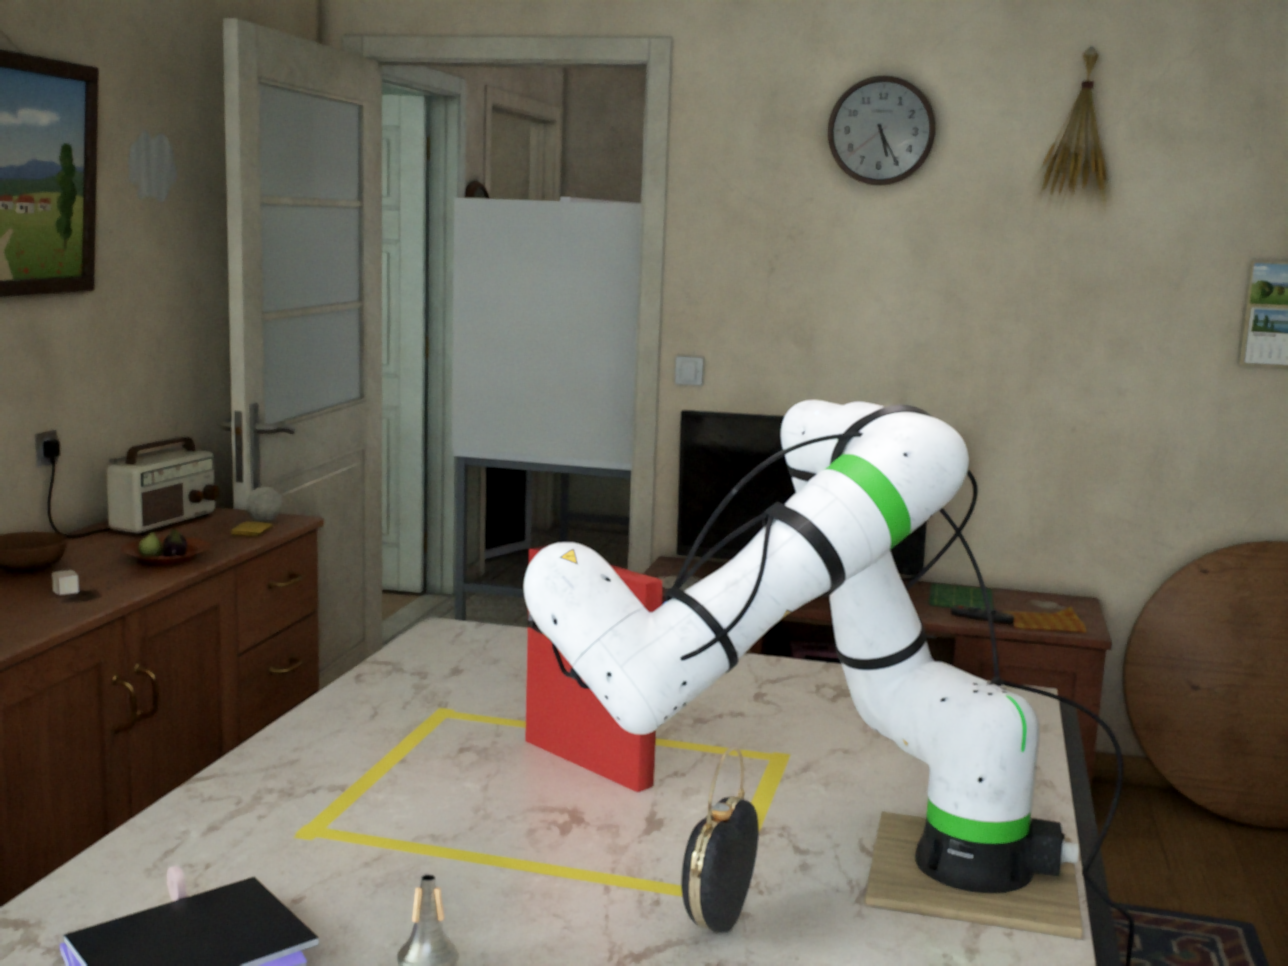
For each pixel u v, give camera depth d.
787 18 3.875
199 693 2.981
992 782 1.737
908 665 1.870
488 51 4.092
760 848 1.888
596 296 4.792
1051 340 3.862
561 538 6.446
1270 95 3.615
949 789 1.765
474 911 1.689
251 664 3.180
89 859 1.784
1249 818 3.761
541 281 4.831
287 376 3.775
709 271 4.061
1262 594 3.790
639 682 1.458
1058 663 3.583
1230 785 3.777
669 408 4.167
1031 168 3.792
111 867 1.765
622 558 6.482
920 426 1.604
